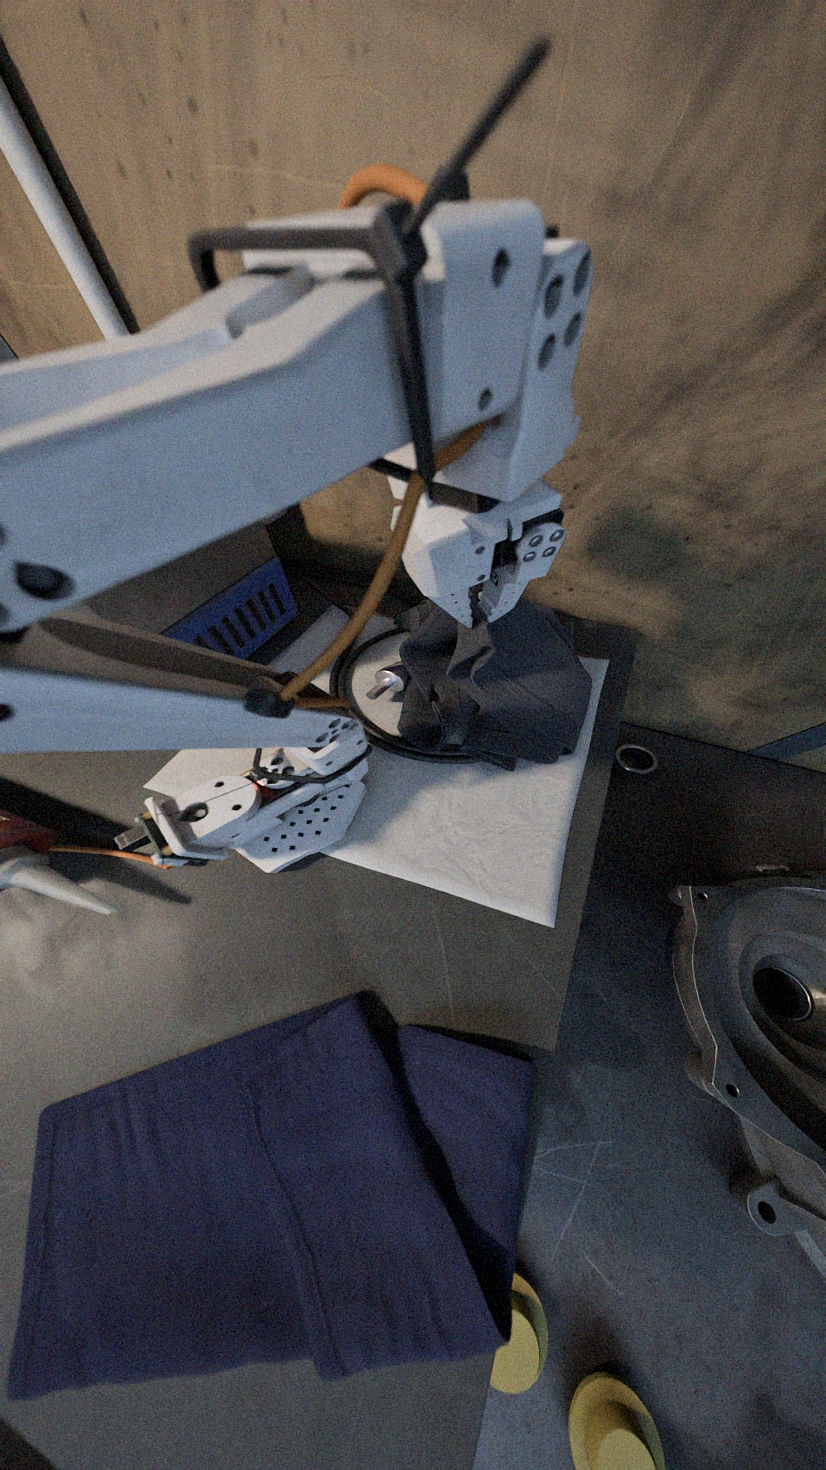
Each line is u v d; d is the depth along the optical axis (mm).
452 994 193
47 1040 181
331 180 195
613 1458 198
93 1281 136
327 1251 140
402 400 72
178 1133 161
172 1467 118
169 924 212
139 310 279
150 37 176
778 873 408
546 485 142
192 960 202
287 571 386
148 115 196
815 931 295
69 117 206
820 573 282
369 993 193
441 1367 128
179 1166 155
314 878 228
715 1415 217
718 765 494
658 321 200
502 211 59
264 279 68
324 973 198
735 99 145
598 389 232
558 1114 292
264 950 205
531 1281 245
